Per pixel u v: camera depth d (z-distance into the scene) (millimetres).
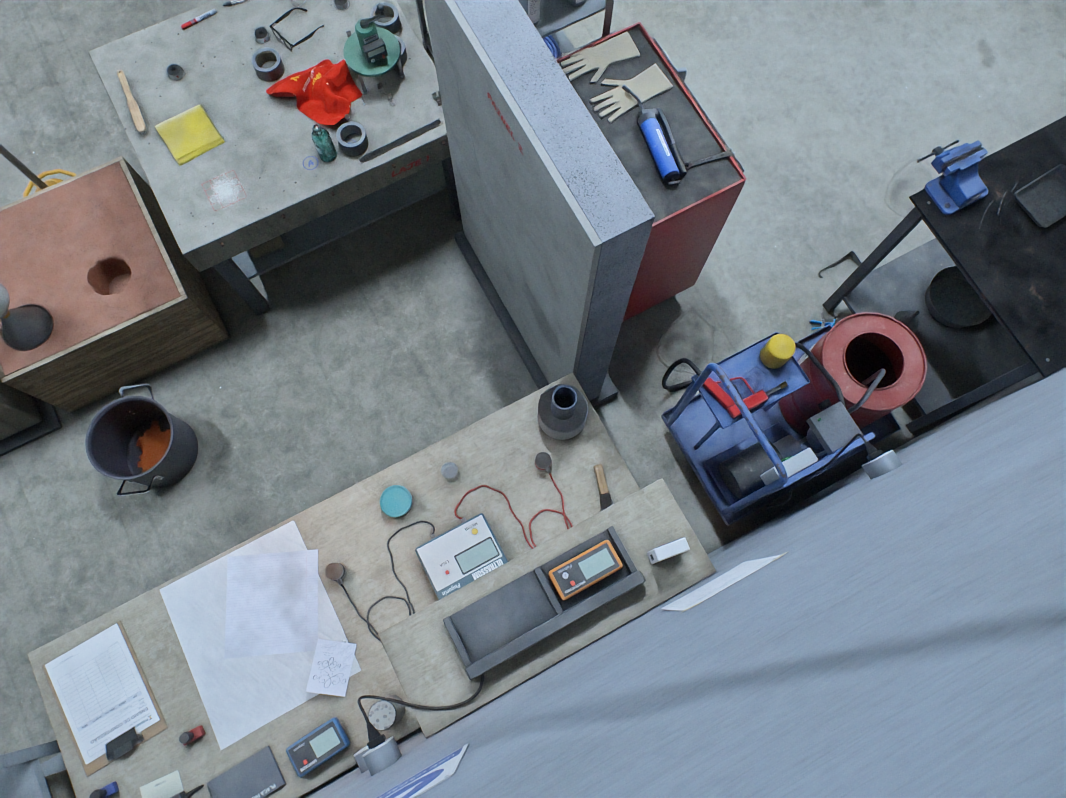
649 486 1984
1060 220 2603
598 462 2425
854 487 2269
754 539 2435
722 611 1136
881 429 3194
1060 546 520
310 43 2985
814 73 3809
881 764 339
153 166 2839
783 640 702
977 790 277
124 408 3112
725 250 3554
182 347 3296
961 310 3286
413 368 3394
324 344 3421
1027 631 400
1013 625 420
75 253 3040
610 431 3324
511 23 1964
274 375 3381
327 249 3543
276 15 3018
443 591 2245
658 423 3334
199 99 2915
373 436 3311
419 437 3311
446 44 2178
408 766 1445
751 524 3222
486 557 2271
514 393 3366
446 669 1863
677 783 467
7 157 3093
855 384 2708
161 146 2861
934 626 495
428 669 1863
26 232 3062
